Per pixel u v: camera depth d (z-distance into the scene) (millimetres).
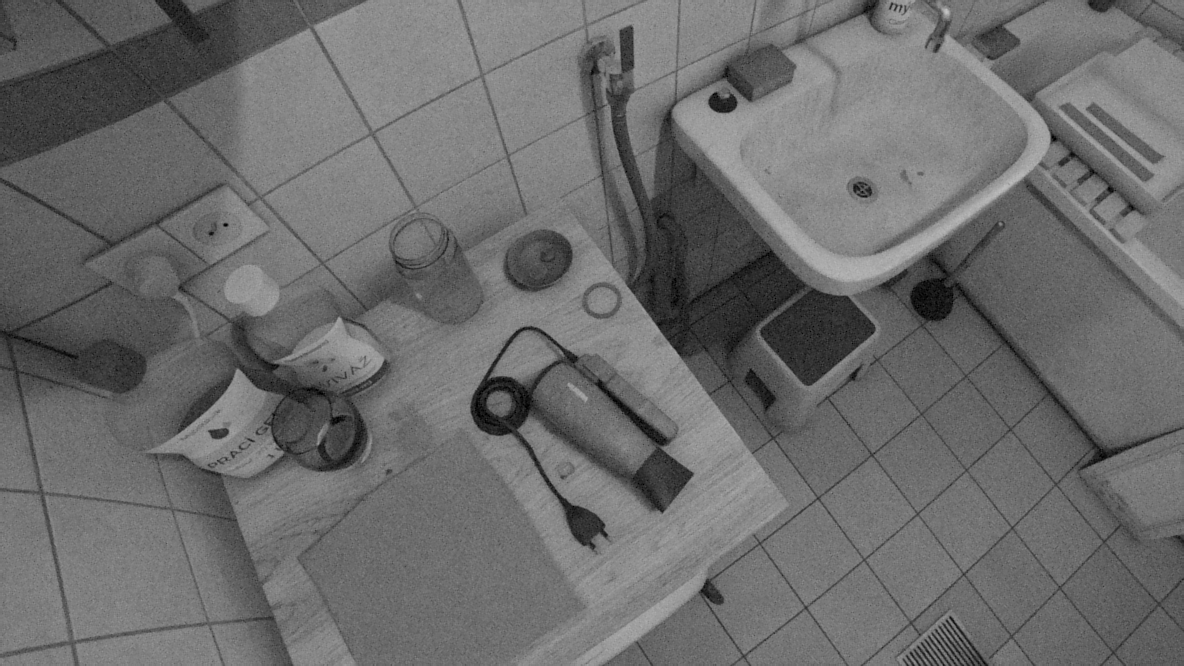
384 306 775
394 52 572
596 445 649
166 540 584
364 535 656
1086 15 1441
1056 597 1391
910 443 1556
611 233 1147
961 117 1022
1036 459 1531
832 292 830
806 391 1389
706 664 1355
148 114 468
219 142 527
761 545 1463
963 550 1444
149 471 619
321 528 663
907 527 1471
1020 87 1595
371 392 728
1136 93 1282
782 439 1565
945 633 1366
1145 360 1248
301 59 515
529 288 782
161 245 561
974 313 1703
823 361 1412
